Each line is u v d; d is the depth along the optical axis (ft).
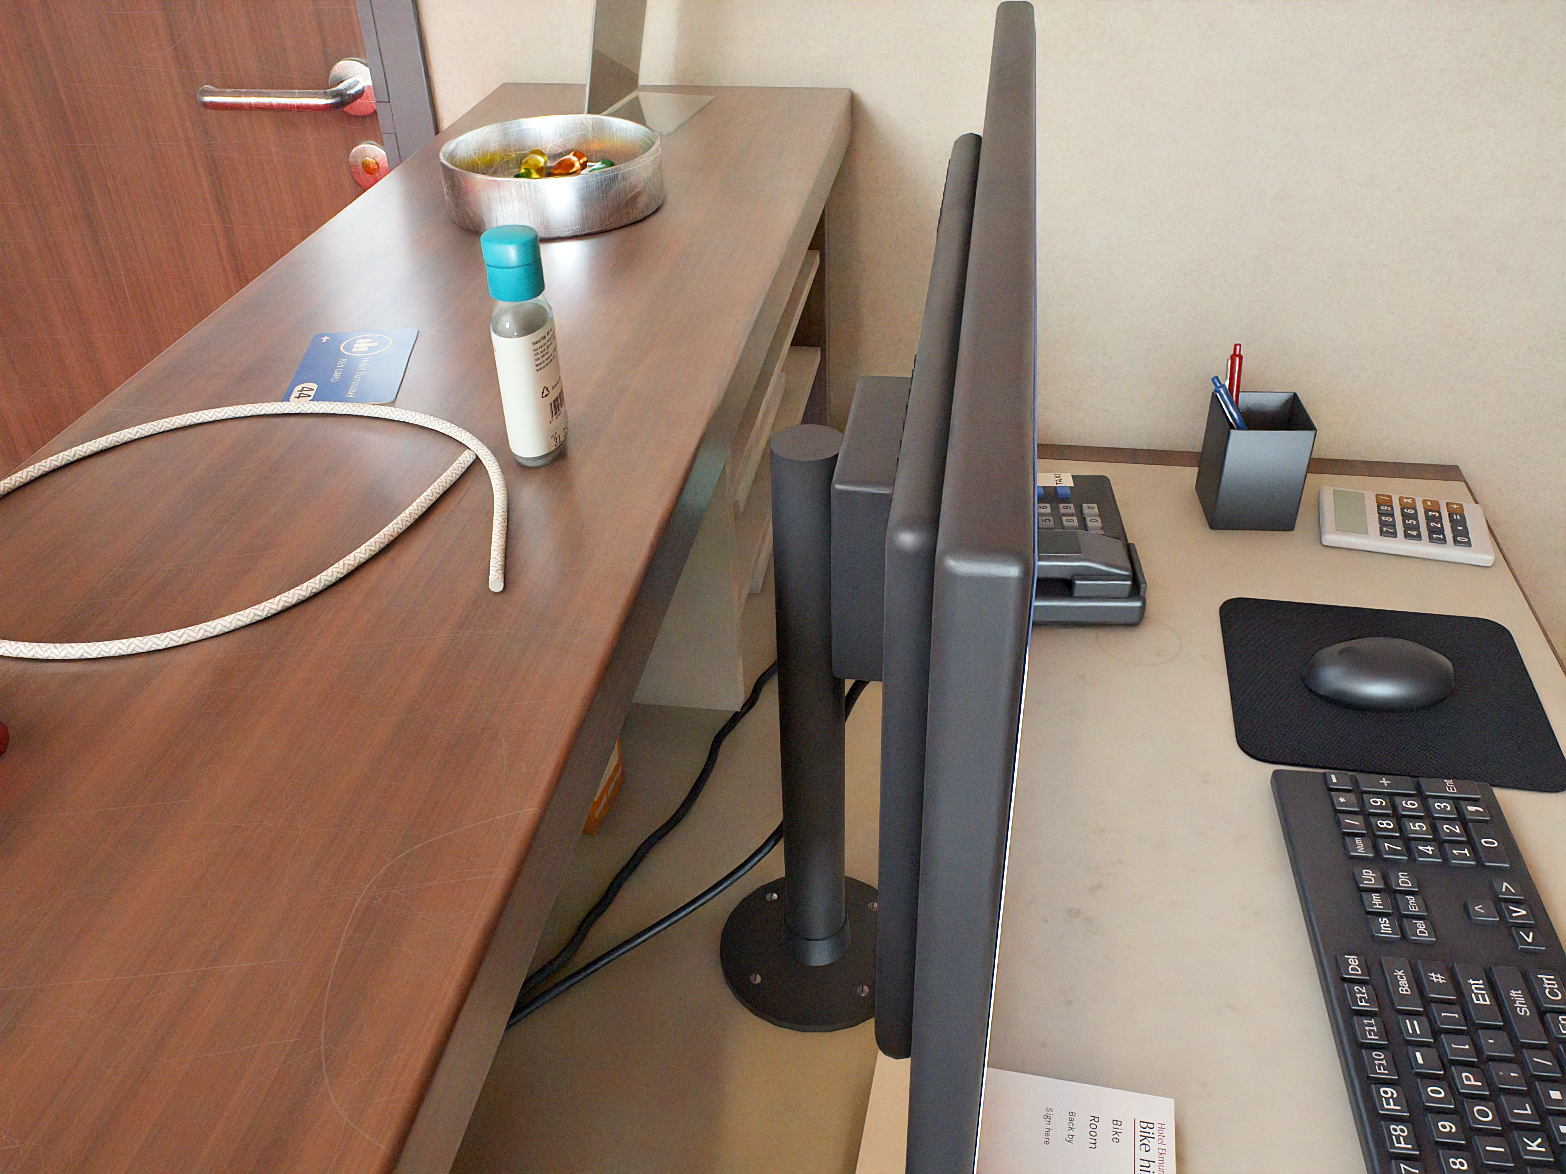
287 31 3.981
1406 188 3.469
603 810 2.751
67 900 1.224
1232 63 3.360
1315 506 3.716
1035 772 2.852
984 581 0.874
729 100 3.450
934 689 0.941
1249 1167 2.095
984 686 0.925
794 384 3.675
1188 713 3.000
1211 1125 2.157
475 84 3.687
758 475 3.265
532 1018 2.360
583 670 1.489
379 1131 1.022
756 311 2.325
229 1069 1.071
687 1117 2.191
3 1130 1.030
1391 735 2.909
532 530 1.736
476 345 2.221
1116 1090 2.158
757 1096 2.220
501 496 1.771
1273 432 3.443
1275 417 3.662
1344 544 3.525
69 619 1.594
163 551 1.715
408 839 1.279
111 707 1.455
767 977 2.385
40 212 4.461
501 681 1.477
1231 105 3.418
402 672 1.494
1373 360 3.747
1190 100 3.426
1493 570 3.437
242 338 2.267
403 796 1.328
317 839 1.282
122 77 4.143
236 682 1.486
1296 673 3.093
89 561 1.699
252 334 2.280
